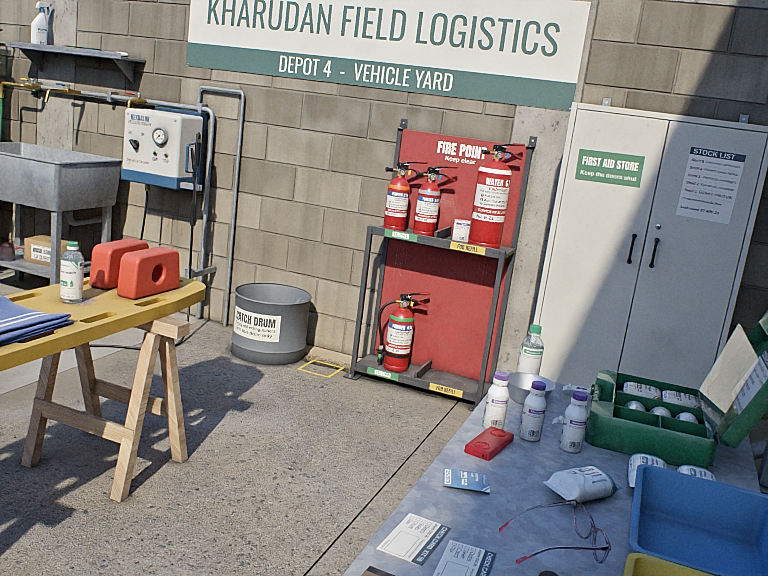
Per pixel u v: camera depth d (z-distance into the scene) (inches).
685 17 129.76
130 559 86.50
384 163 155.15
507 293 148.30
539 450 60.65
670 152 119.82
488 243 140.05
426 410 141.14
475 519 49.00
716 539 49.84
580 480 52.48
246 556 90.00
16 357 77.40
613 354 128.77
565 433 60.82
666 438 60.60
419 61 148.42
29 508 93.71
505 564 44.39
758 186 115.93
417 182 151.40
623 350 128.02
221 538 92.95
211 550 90.26
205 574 85.65
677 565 40.35
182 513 97.23
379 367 154.05
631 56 134.10
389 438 127.25
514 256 146.53
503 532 47.85
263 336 152.41
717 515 50.90
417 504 49.97
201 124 165.01
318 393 142.67
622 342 127.85
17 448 107.88
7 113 190.61
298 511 101.31
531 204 145.35
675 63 131.63
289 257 167.22
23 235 187.87
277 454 116.56
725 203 118.09
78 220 172.66
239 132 164.63
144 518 94.99
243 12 160.76
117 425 98.54
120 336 159.49
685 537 49.64
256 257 170.46
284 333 153.34
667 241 122.34
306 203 163.53
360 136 156.02
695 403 68.55
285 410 133.12
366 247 146.93
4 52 187.60
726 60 128.53
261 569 87.91
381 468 116.36
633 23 133.05
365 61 152.56
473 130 147.03
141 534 91.56
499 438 60.40
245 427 124.41
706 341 122.76
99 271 102.13
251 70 162.46
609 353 128.99
